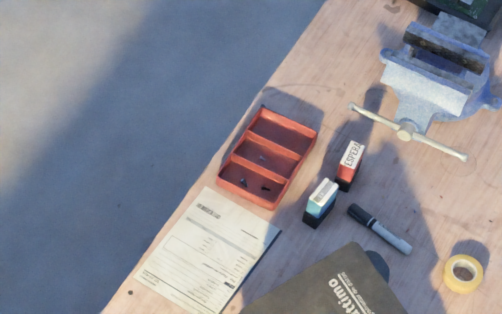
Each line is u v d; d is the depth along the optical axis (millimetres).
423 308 2078
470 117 2306
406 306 2077
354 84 2322
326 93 2304
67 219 3064
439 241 2152
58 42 3360
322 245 2125
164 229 2112
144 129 3233
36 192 3097
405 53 2301
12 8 3409
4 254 2994
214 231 2118
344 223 2154
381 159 2235
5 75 3283
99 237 3045
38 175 3125
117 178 3143
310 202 2097
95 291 2964
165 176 3160
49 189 3106
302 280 1961
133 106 3269
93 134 3208
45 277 2971
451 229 2168
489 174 2240
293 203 2166
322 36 2378
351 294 1972
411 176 2221
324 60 2346
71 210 3079
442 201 2198
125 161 3173
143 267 2067
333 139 2248
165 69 3346
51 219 3059
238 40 3425
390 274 2107
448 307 2083
